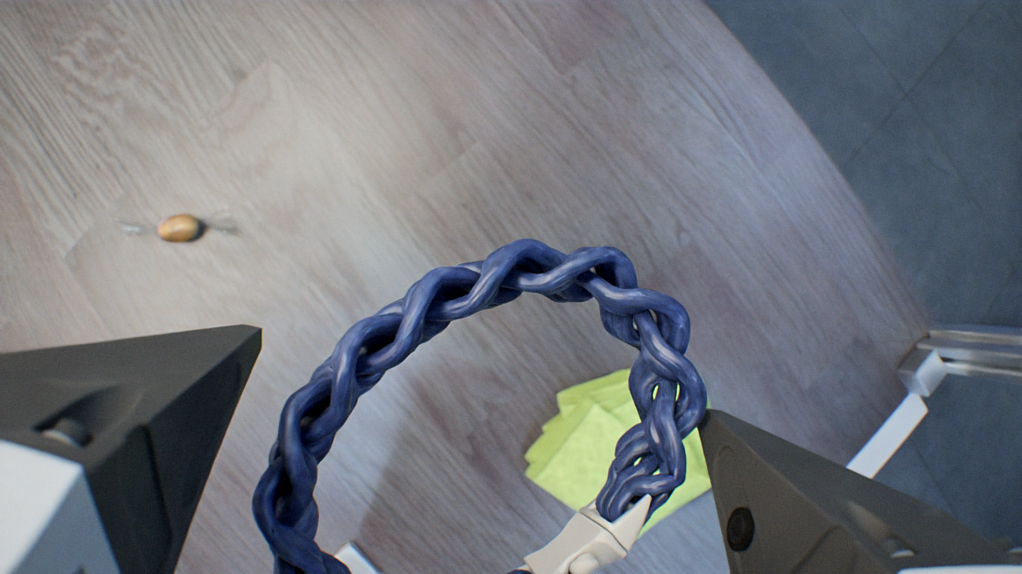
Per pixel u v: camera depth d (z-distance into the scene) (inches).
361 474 15.68
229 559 15.24
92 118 15.04
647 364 4.80
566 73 16.40
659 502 4.49
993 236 51.99
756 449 4.07
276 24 15.65
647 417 4.74
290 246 15.61
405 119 15.96
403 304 4.33
